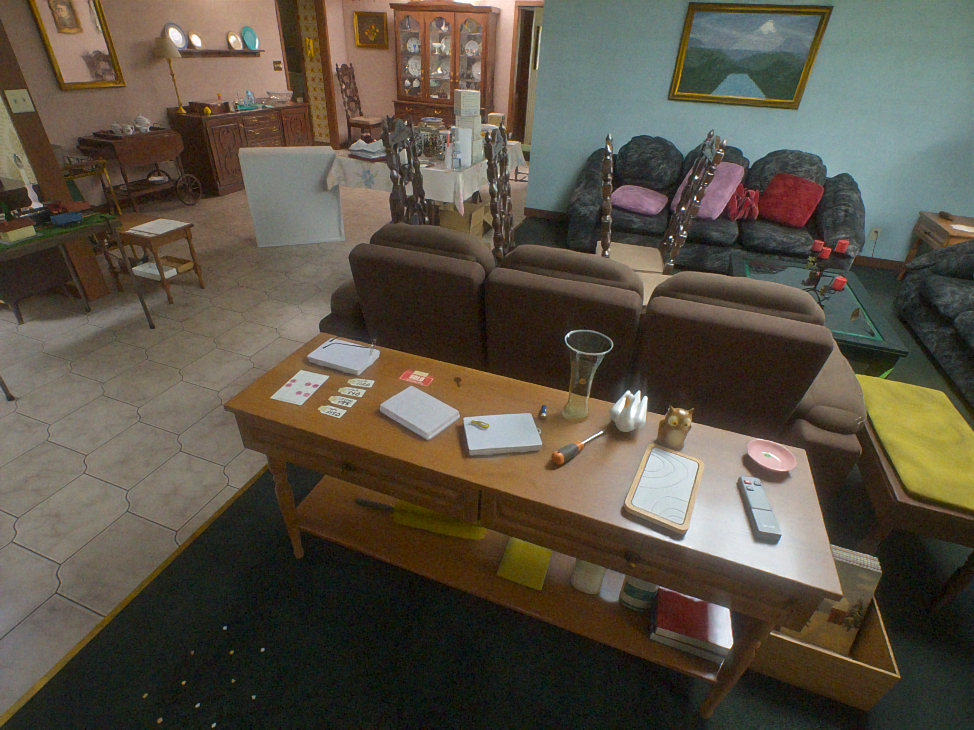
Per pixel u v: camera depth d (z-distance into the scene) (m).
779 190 4.097
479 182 4.216
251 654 1.538
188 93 5.553
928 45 3.808
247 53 6.139
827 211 4.029
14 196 2.907
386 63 7.747
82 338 3.023
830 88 4.132
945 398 1.964
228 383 2.704
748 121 4.438
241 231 4.736
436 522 1.673
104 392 2.593
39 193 3.020
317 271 4.021
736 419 1.742
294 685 1.471
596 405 1.455
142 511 1.971
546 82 4.843
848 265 3.848
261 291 3.671
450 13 6.776
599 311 1.628
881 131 4.156
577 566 1.496
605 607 1.505
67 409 2.467
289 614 1.649
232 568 1.780
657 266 3.081
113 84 4.792
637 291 1.707
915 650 1.638
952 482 1.566
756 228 4.058
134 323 3.201
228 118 5.553
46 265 3.142
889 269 4.616
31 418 2.400
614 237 4.387
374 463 1.301
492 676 1.515
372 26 7.542
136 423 2.403
